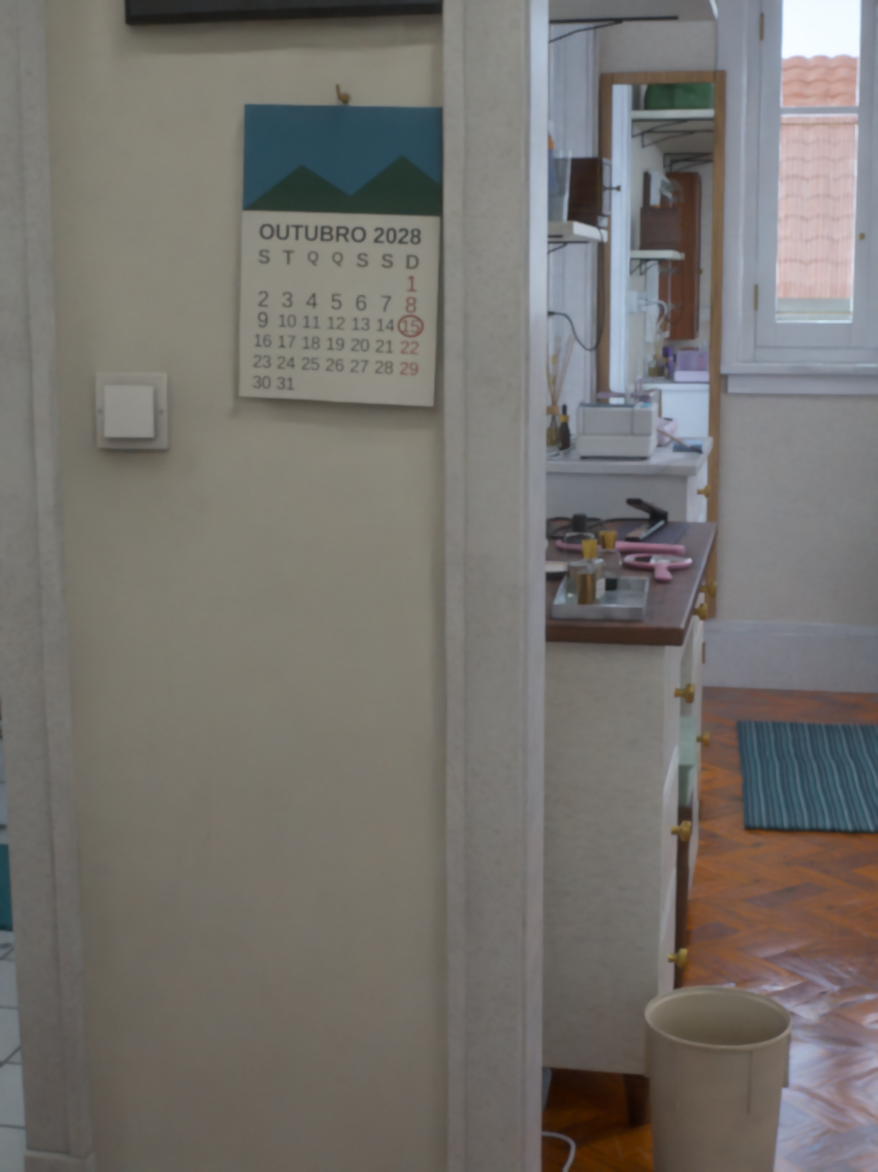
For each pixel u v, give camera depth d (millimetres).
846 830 3878
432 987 1874
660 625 2370
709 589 3234
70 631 1887
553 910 2477
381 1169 1924
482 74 1682
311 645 1834
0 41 1772
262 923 1901
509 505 1750
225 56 1745
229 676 1859
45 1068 1970
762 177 5149
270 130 1737
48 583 1856
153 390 1809
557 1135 2487
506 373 1728
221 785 1883
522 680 1786
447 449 1745
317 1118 1929
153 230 1791
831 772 4346
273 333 1773
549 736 2434
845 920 3344
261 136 1740
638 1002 2475
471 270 1717
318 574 1819
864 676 5212
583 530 2506
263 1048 1927
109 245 1803
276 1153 1947
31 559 1864
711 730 4788
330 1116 1926
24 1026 1966
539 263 1782
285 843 1879
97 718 1898
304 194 1741
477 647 1782
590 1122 2536
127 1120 1978
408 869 1856
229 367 1800
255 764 1870
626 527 3301
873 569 5170
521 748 1795
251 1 1714
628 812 2430
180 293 1797
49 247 1806
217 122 1758
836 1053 2760
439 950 1865
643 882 2443
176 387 1815
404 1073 1898
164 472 1834
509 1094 1861
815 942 3232
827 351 5204
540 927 1945
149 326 1810
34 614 1875
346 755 1848
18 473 1850
